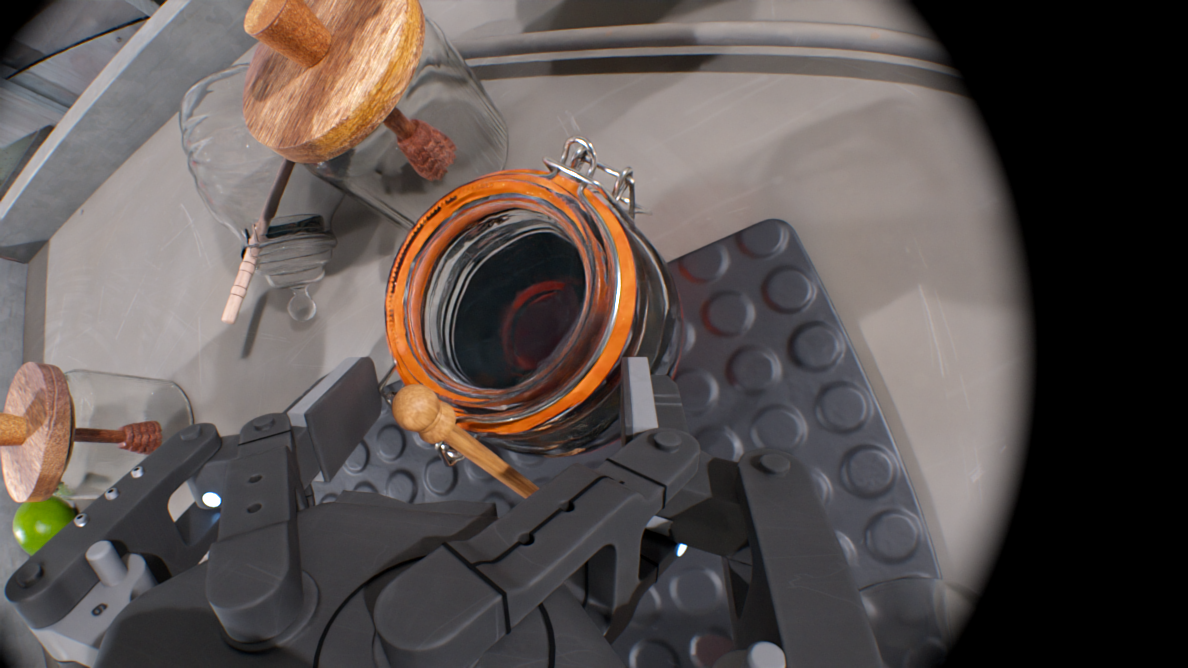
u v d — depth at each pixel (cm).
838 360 18.4
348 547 8.0
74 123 43.4
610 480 7.9
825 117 20.2
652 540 9.7
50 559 8.0
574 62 26.4
